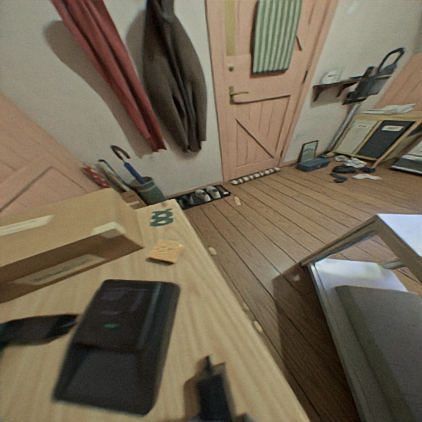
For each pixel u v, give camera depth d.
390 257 0.872
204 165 1.483
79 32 0.606
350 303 0.572
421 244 0.324
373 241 0.967
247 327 0.187
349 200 1.310
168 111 0.911
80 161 1.030
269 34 0.872
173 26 0.674
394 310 0.517
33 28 0.598
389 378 0.416
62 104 0.789
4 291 0.227
